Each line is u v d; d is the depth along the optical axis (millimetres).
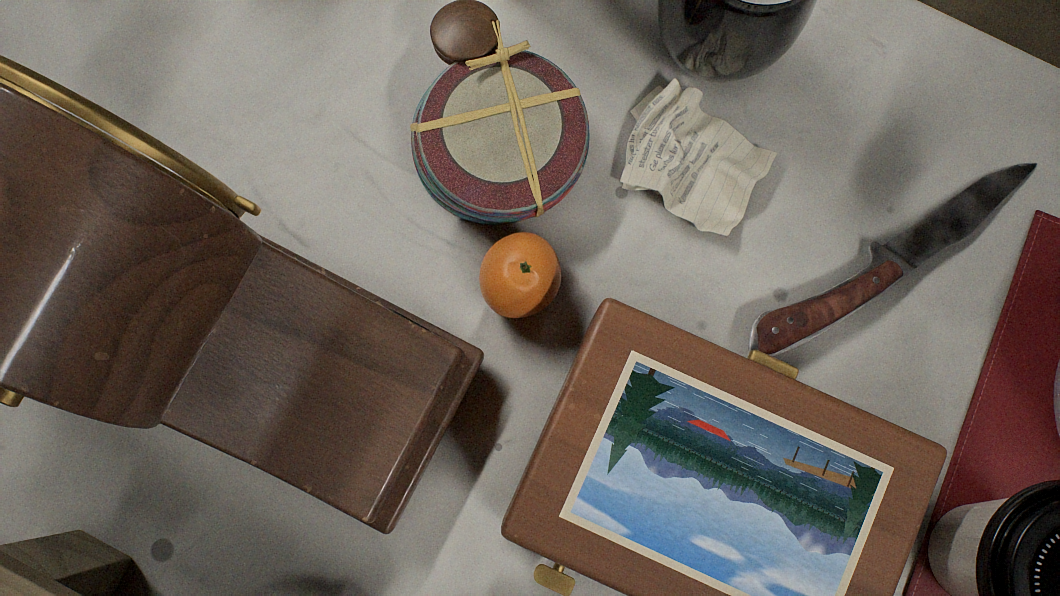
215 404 517
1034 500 479
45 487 585
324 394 536
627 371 516
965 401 597
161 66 625
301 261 577
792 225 612
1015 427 592
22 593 441
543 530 504
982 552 479
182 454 589
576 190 615
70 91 416
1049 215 612
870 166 618
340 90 623
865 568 502
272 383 528
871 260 599
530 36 630
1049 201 616
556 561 504
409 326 545
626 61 628
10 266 393
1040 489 480
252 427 526
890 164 619
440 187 570
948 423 595
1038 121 624
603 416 512
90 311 411
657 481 507
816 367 599
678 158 598
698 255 609
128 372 434
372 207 612
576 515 504
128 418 446
